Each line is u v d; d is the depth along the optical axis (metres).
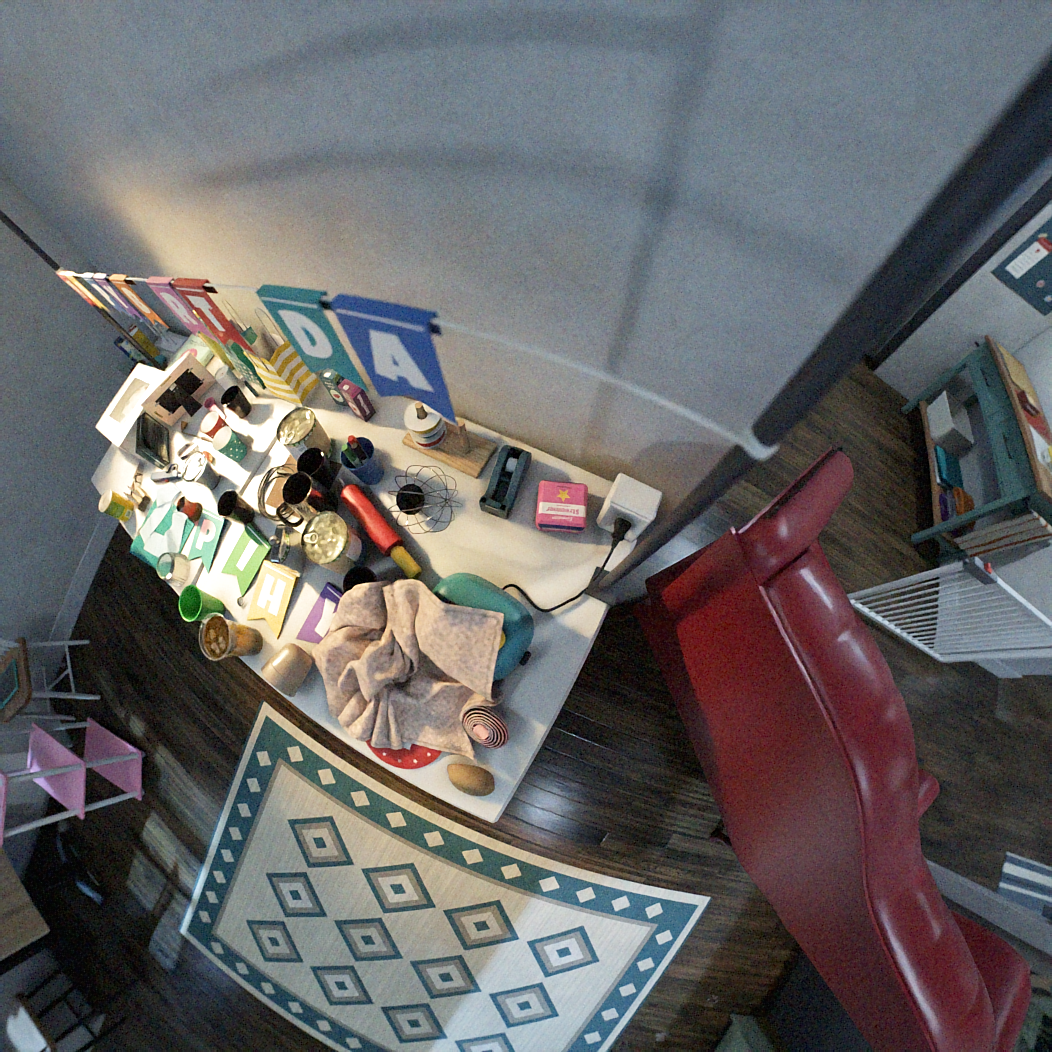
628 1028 0.753
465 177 0.335
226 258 0.630
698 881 1.029
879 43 0.076
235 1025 0.685
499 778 0.629
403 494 0.753
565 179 0.299
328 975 0.859
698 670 0.724
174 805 1.115
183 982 0.741
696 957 0.877
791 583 0.361
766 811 0.518
